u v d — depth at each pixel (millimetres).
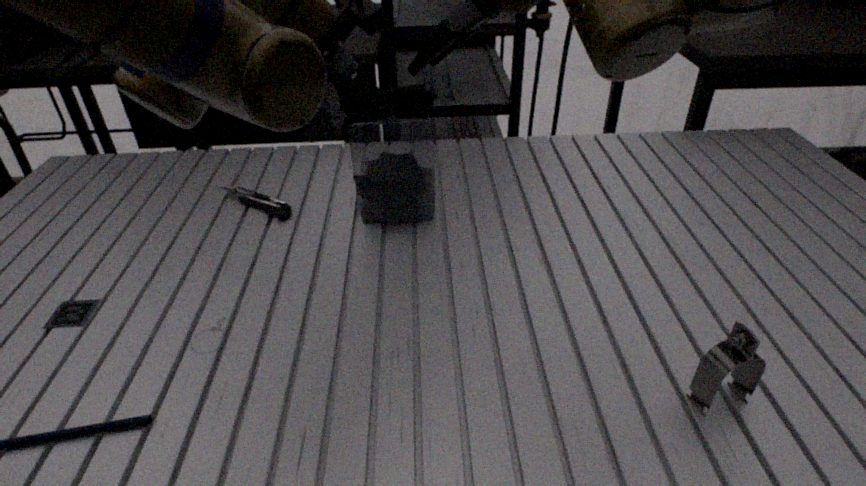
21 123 2491
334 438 660
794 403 682
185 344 807
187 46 441
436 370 744
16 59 1430
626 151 1275
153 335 825
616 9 509
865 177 2062
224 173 1237
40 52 1518
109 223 1076
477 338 792
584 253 953
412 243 1013
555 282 893
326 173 1224
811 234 982
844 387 700
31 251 1003
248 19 484
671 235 991
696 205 1073
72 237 1038
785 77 1390
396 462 632
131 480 620
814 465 620
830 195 1101
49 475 627
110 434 672
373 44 1474
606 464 622
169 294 891
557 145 1310
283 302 868
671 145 1311
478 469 622
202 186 1190
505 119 2554
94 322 840
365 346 785
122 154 1337
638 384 715
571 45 2360
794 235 981
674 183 1146
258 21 497
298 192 1156
